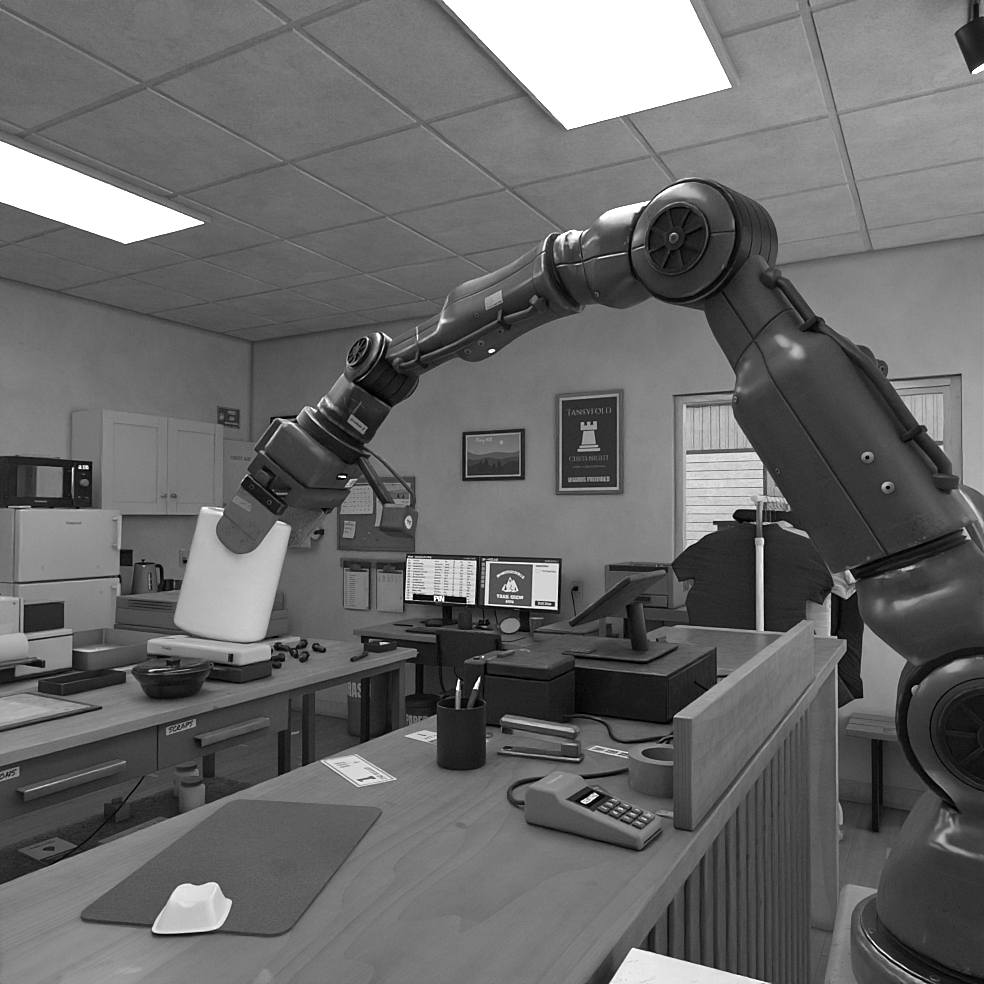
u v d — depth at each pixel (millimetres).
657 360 4495
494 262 4153
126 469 4801
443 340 599
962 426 3758
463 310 581
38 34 2192
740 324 453
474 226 3637
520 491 4907
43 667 2471
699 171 3052
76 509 4220
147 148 2871
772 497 3250
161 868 930
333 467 660
